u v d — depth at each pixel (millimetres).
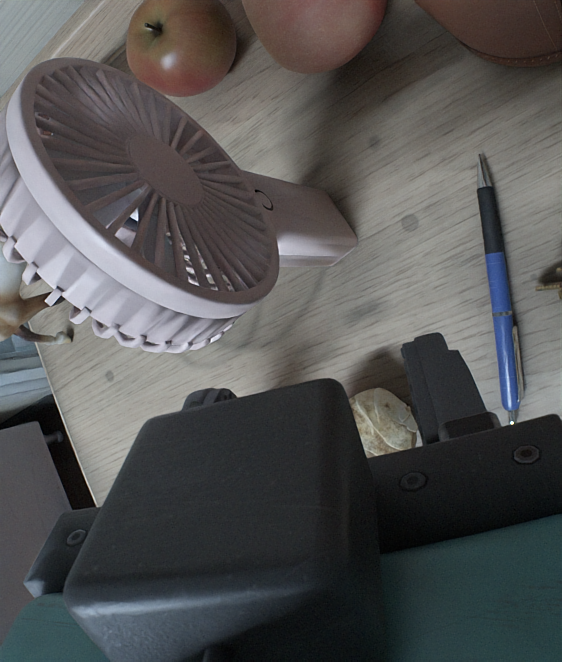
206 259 171
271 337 350
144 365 408
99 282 145
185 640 52
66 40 364
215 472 64
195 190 187
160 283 147
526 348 273
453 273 290
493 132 272
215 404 80
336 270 324
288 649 51
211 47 300
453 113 281
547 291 266
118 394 425
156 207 183
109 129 171
